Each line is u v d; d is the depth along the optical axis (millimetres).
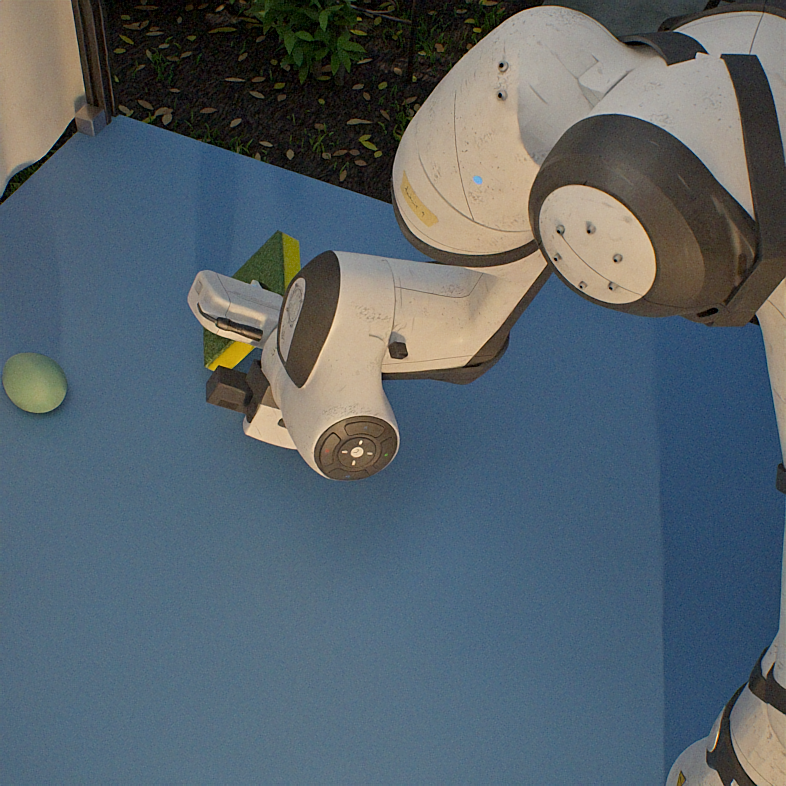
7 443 1201
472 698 1043
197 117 2787
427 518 1169
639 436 1254
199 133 2741
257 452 1211
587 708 1043
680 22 669
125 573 1108
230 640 1068
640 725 1035
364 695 1039
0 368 1267
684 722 1039
